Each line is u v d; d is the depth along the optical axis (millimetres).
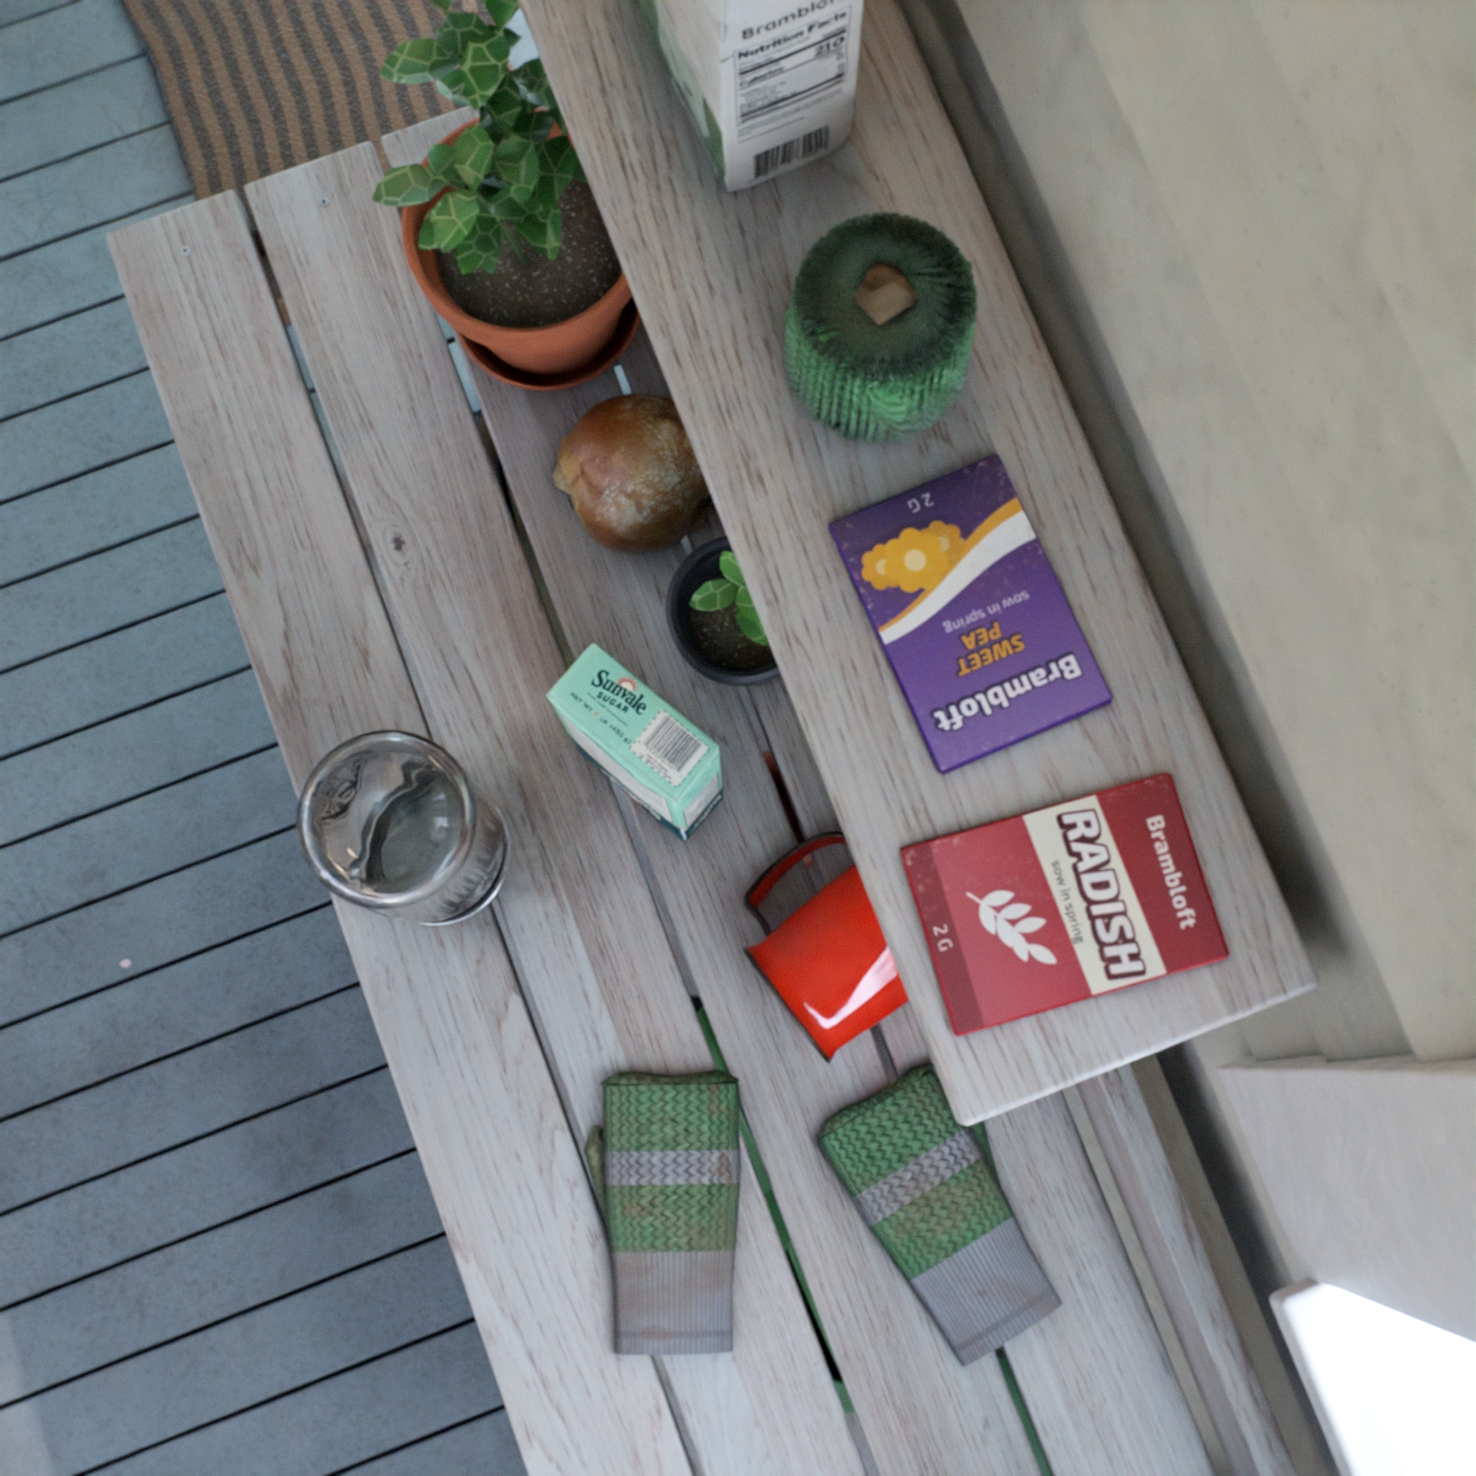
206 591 2046
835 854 1131
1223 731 752
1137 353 680
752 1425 1075
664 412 1128
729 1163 1086
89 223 2119
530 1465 1071
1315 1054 807
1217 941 700
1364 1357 872
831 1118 1094
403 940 1122
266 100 2139
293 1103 1978
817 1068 1109
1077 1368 1080
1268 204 537
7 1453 1891
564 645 1514
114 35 2159
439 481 1172
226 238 1200
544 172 951
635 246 752
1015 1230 1081
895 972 1040
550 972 1119
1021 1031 698
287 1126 1946
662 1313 1069
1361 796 632
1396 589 541
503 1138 1102
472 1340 1909
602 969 1119
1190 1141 1126
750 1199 1096
